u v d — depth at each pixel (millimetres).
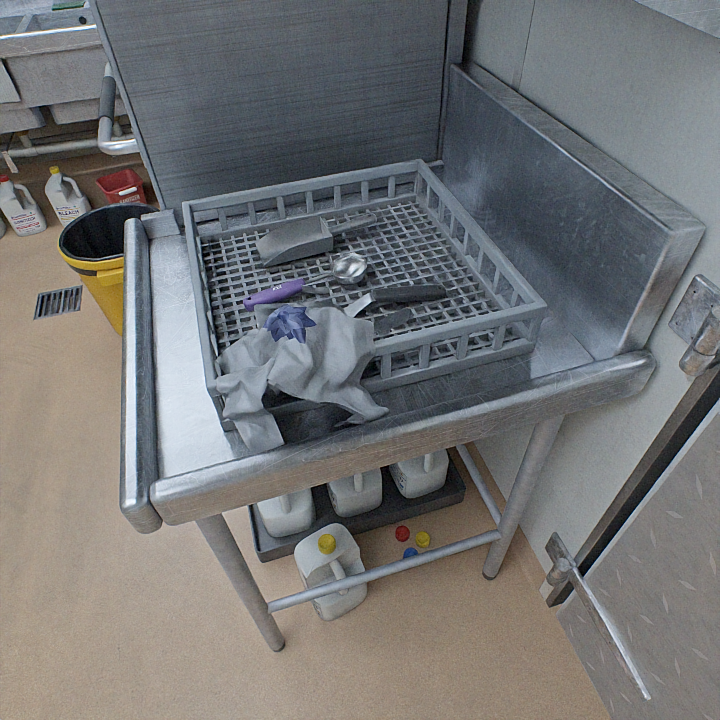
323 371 691
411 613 1374
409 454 714
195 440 734
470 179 1067
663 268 646
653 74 664
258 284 952
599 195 712
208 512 668
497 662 1288
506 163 920
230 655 1323
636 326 720
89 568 1492
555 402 731
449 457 1612
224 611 1396
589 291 782
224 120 995
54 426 1850
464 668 1282
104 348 2115
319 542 1212
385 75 1024
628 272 693
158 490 626
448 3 973
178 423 756
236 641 1344
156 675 1298
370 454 684
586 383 723
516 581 1420
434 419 684
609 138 763
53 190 2607
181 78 925
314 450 657
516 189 909
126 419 703
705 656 827
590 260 763
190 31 880
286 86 985
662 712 978
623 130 734
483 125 966
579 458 1050
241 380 658
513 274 806
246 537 1537
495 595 1397
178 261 1034
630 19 677
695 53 602
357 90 1029
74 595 1441
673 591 864
